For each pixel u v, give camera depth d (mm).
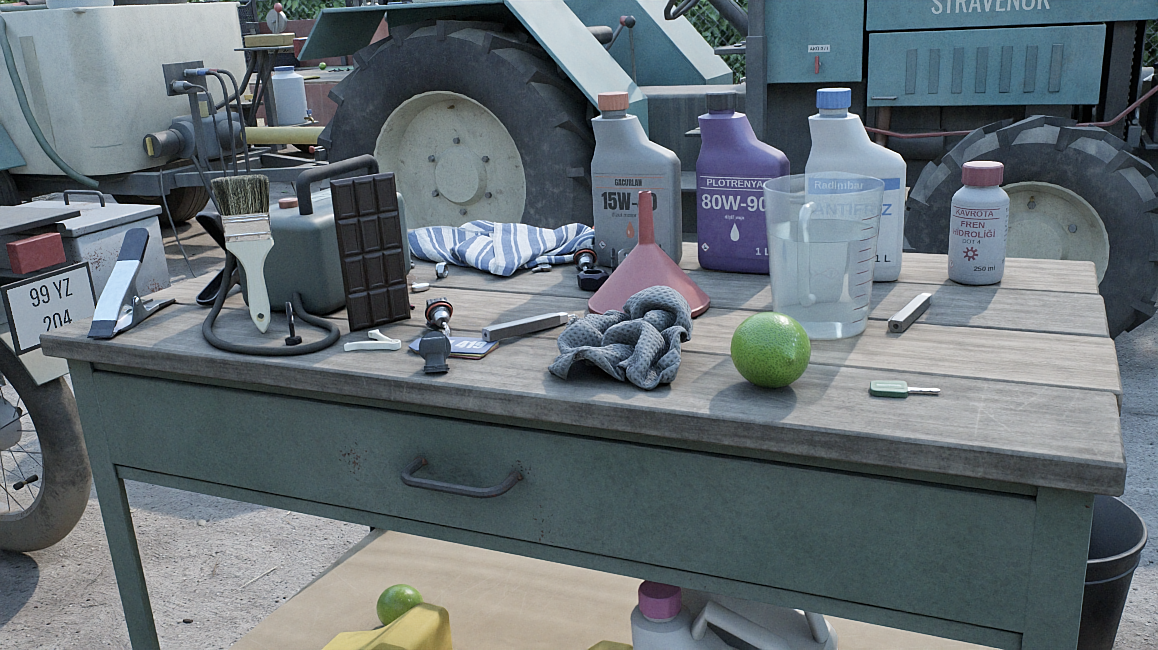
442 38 3341
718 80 4272
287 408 1076
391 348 1054
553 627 1493
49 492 2107
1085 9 2938
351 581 1645
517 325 1061
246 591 2087
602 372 958
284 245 1163
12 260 1910
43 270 2193
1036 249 2892
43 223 1975
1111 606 1595
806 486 851
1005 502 785
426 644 1337
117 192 4641
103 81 4409
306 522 2359
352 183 1076
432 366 972
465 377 965
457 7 3694
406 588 1490
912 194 2940
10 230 1912
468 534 1030
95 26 4345
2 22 4417
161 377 1149
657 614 1049
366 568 1681
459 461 1000
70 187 4760
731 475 878
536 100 3274
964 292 1139
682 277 1120
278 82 5233
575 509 959
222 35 4998
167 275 2362
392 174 1097
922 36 3141
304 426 1073
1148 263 2735
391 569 1673
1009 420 804
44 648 1931
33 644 1946
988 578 810
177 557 2236
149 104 4621
